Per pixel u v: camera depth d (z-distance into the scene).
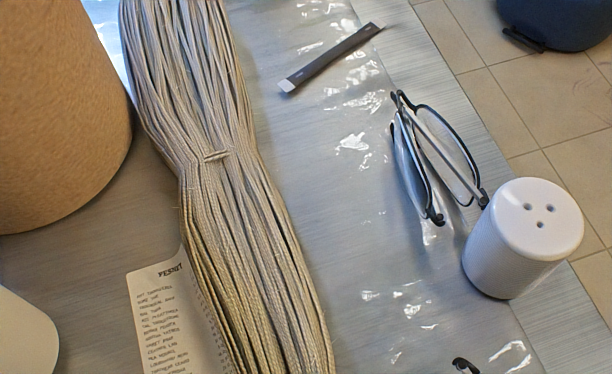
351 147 0.408
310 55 0.453
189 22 0.411
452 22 1.715
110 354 0.334
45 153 0.327
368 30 0.458
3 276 0.359
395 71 0.444
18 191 0.336
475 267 0.337
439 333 0.339
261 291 0.320
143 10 0.417
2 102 0.283
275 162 0.401
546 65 1.625
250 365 0.300
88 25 0.341
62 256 0.366
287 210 0.382
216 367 0.327
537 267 0.297
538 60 1.635
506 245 0.293
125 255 0.366
